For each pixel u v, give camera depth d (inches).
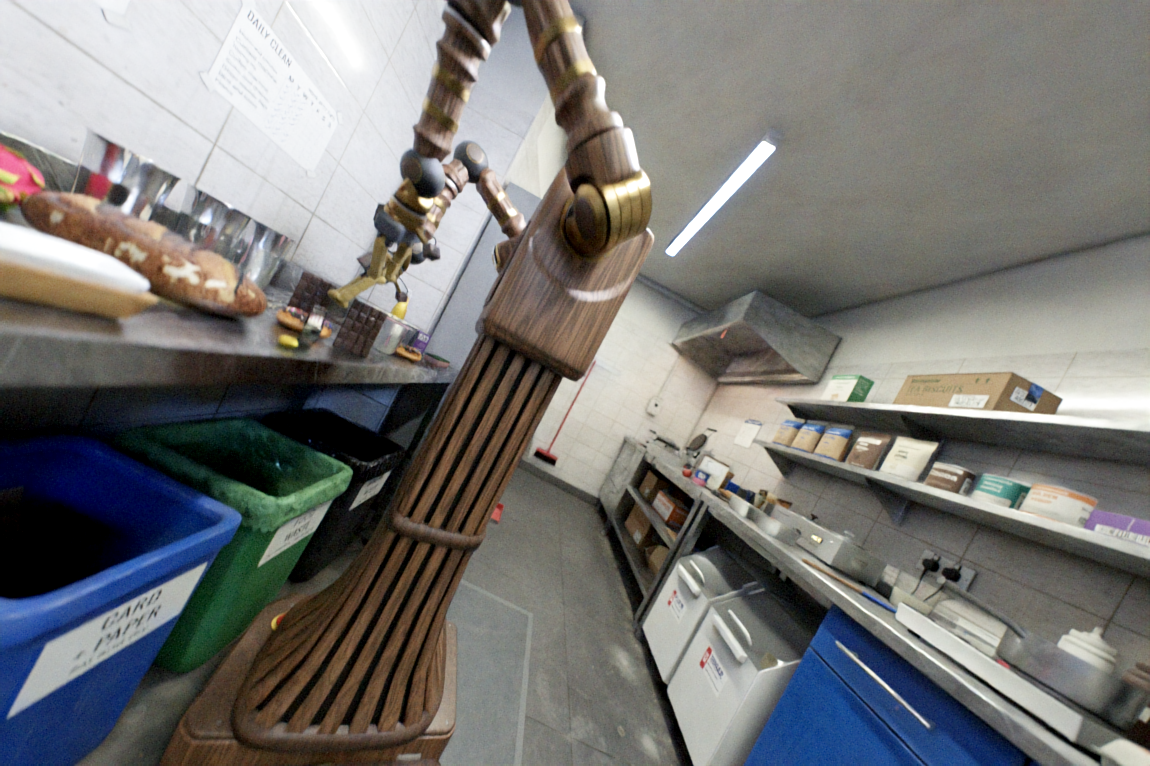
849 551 48.82
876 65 40.66
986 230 52.16
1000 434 43.27
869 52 39.90
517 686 41.81
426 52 44.22
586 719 42.29
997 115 39.57
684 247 96.97
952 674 24.32
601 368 131.18
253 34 27.31
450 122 17.95
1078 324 44.95
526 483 117.69
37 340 8.95
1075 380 42.72
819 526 56.82
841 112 46.97
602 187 16.52
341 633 23.16
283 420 40.88
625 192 16.80
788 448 68.73
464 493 23.91
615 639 60.26
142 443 25.55
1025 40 33.56
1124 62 31.94
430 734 26.45
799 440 71.00
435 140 18.12
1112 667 29.71
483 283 53.92
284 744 21.37
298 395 50.32
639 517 97.03
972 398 43.90
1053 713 22.17
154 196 21.74
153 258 15.93
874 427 64.50
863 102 44.69
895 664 28.30
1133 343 39.77
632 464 112.16
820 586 35.82
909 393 52.14
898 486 47.65
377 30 36.72
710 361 129.63
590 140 16.31
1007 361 50.19
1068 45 32.59
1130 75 32.45
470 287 53.89
